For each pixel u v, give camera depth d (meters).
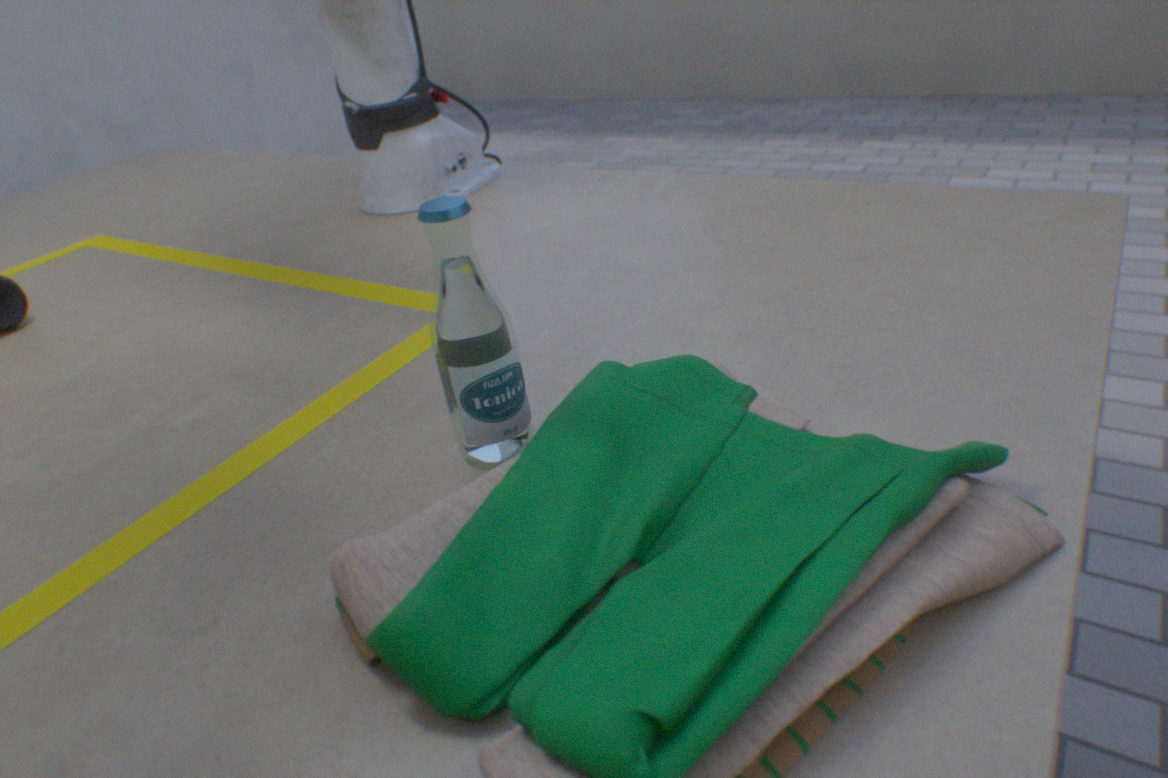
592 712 0.294
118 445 0.620
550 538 0.415
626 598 0.368
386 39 0.956
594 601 0.412
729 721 0.298
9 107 1.677
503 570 0.399
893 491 0.383
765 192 0.927
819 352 0.598
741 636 0.326
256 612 0.439
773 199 0.903
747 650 0.325
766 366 0.591
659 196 0.967
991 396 0.520
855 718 0.335
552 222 0.938
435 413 0.597
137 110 1.899
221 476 0.561
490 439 0.504
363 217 1.059
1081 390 0.512
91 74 1.800
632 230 0.878
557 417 0.489
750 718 0.314
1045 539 0.396
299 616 0.432
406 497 0.511
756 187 0.947
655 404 0.510
